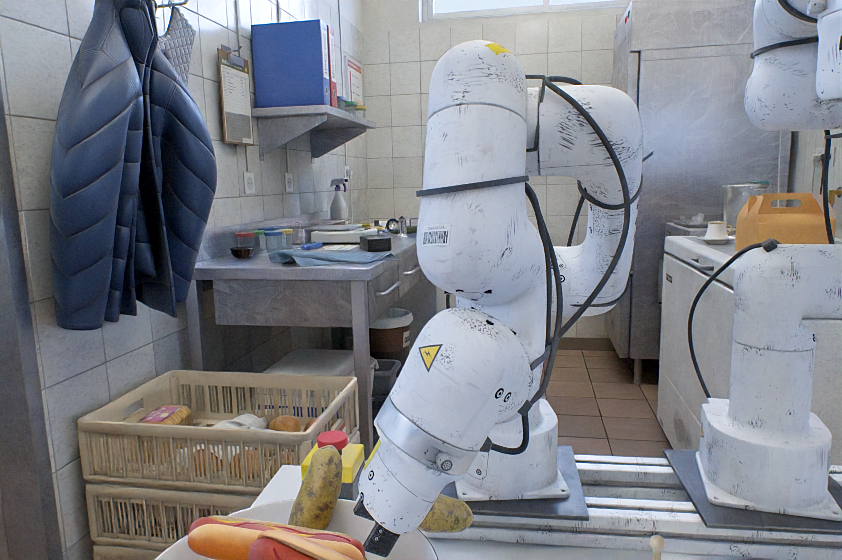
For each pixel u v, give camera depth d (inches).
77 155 47.71
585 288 25.42
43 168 54.00
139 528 59.71
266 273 70.48
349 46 144.54
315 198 122.28
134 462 55.56
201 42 79.72
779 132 116.64
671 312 97.27
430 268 17.02
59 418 55.99
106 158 49.58
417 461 16.07
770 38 24.22
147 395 65.84
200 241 65.62
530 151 20.46
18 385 52.15
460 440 16.12
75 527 58.05
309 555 18.69
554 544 26.57
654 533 26.11
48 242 54.61
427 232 17.05
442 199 17.02
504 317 19.05
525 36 148.57
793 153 118.61
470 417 15.97
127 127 51.54
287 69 92.11
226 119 83.85
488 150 17.10
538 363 18.28
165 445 54.63
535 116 20.46
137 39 54.55
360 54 153.87
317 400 67.47
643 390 127.68
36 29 53.14
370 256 73.83
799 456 24.94
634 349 128.56
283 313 73.01
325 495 22.51
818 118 23.91
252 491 53.38
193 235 64.22
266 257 80.06
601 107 20.03
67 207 48.38
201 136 61.53
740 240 79.09
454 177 17.05
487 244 16.48
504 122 17.43
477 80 17.51
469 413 15.92
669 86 118.95
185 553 21.61
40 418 53.72
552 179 152.91
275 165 103.05
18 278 51.32
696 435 82.31
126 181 54.58
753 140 117.72
